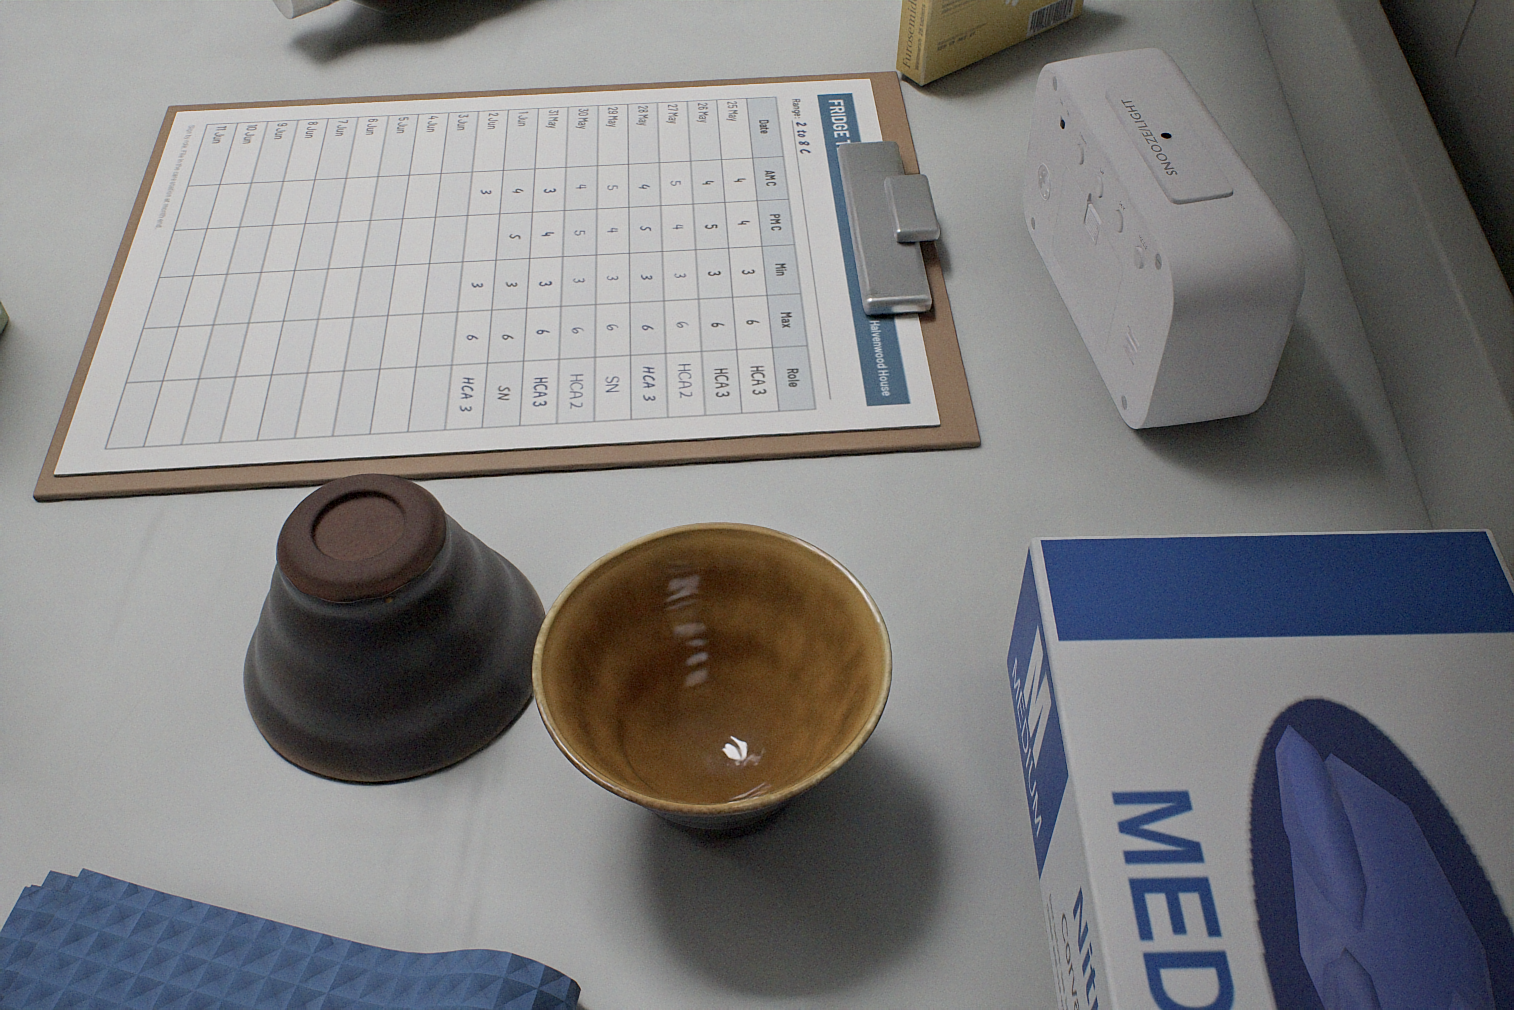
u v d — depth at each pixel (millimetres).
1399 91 530
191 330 536
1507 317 450
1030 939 383
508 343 529
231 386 516
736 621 409
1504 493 423
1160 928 323
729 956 381
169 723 429
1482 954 317
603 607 393
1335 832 330
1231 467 491
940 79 645
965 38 634
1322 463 492
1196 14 678
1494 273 463
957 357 524
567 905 390
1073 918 348
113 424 504
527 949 382
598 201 583
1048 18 662
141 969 367
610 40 669
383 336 532
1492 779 346
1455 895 327
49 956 371
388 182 593
